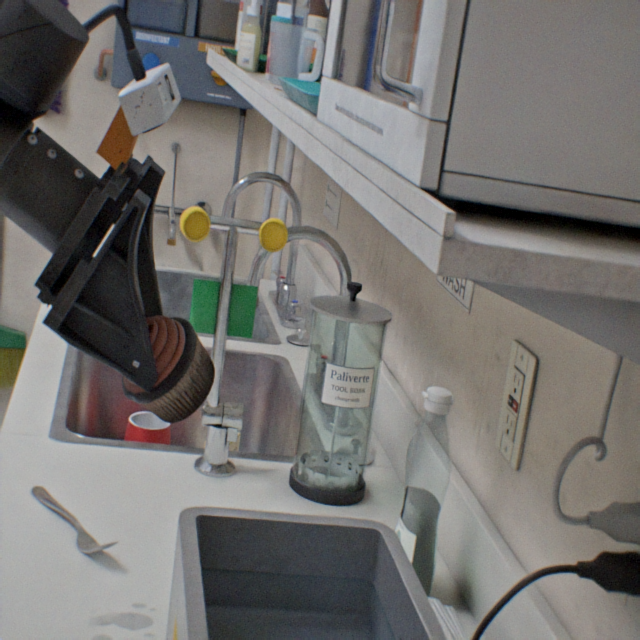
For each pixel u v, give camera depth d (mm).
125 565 1159
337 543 876
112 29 2996
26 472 1336
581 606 970
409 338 1599
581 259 545
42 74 660
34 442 1427
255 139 3139
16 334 3086
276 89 1485
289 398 1802
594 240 609
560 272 545
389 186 642
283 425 1825
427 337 1509
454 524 1271
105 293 688
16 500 1260
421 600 775
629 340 670
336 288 2154
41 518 1228
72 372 1713
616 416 936
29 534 1188
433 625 745
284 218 2673
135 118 649
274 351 2011
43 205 679
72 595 1084
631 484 899
